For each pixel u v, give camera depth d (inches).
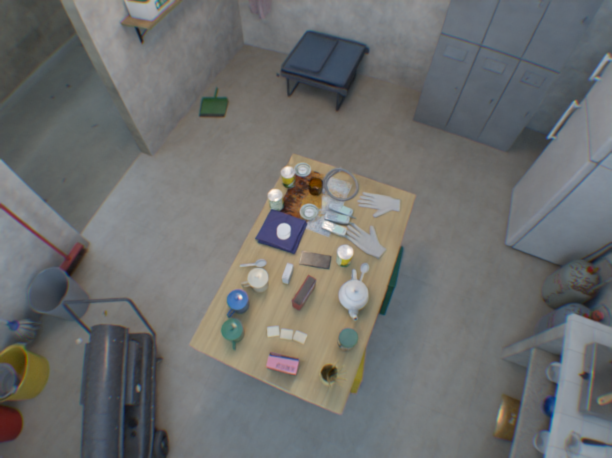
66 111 134.09
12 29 130.15
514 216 103.93
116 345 75.20
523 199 100.94
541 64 91.17
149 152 120.48
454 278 100.95
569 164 77.39
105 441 65.08
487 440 80.29
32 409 82.81
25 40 137.94
